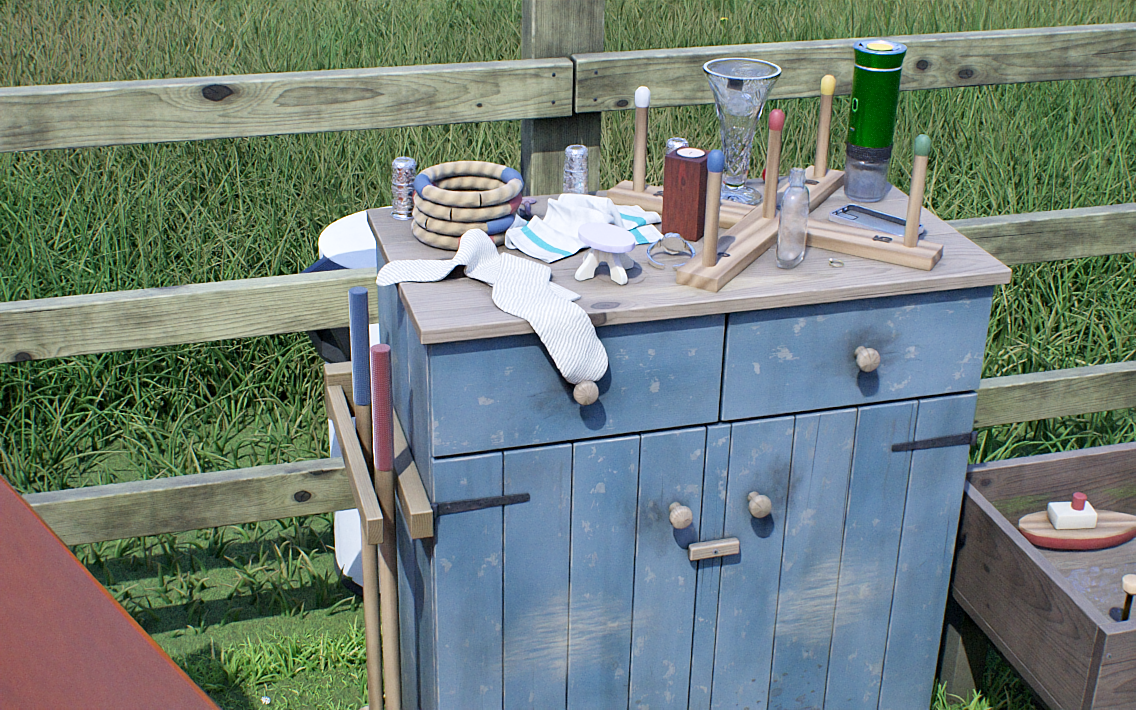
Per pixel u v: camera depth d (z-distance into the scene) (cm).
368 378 212.7
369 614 229.7
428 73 228.0
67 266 395.3
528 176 246.0
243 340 369.6
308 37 539.1
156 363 349.1
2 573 163.2
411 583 220.2
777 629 219.7
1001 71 256.3
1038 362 369.3
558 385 191.8
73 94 214.6
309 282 236.9
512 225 206.2
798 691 226.1
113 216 422.3
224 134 223.1
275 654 265.5
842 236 207.0
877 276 199.5
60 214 427.9
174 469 318.9
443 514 195.1
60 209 433.6
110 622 182.9
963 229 267.7
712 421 200.9
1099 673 210.4
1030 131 466.5
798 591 217.8
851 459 210.4
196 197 421.9
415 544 212.4
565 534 201.9
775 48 242.8
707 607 214.1
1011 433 334.6
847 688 228.7
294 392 357.1
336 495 254.4
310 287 237.2
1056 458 251.8
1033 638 226.0
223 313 234.9
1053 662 221.4
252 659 264.9
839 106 509.7
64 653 166.4
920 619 227.0
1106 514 250.6
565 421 194.4
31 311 226.1
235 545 303.1
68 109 215.3
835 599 221.0
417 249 204.8
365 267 242.2
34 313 226.4
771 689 224.4
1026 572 226.1
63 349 230.0
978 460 322.1
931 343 205.7
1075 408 292.8
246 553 300.6
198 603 284.9
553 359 190.0
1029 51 256.2
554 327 185.5
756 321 196.2
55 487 317.0
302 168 417.8
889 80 216.7
